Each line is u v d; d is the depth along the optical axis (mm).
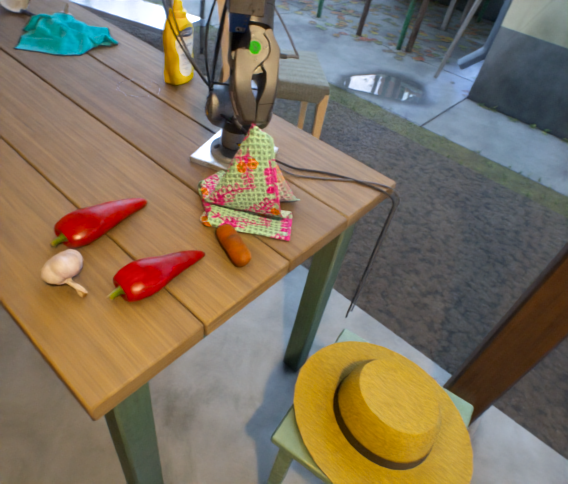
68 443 1127
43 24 1167
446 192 2320
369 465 761
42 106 913
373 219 2044
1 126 836
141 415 667
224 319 609
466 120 3073
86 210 645
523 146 2897
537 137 3042
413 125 2878
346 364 907
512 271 1917
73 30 1159
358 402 746
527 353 964
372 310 1624
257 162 653
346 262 1797
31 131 839
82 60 1108
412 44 3978
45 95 949
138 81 1068
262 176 666
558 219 2291
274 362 1396
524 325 936
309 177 860
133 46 1227
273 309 1554
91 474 1083
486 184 2448
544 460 1290
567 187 2567
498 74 3175
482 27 5221
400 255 1881
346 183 871
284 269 681
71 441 1132
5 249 613
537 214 2296
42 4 1367
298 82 1945
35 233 644
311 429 792
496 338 1001
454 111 3161
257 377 1347
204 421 1222
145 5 3108
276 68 590
